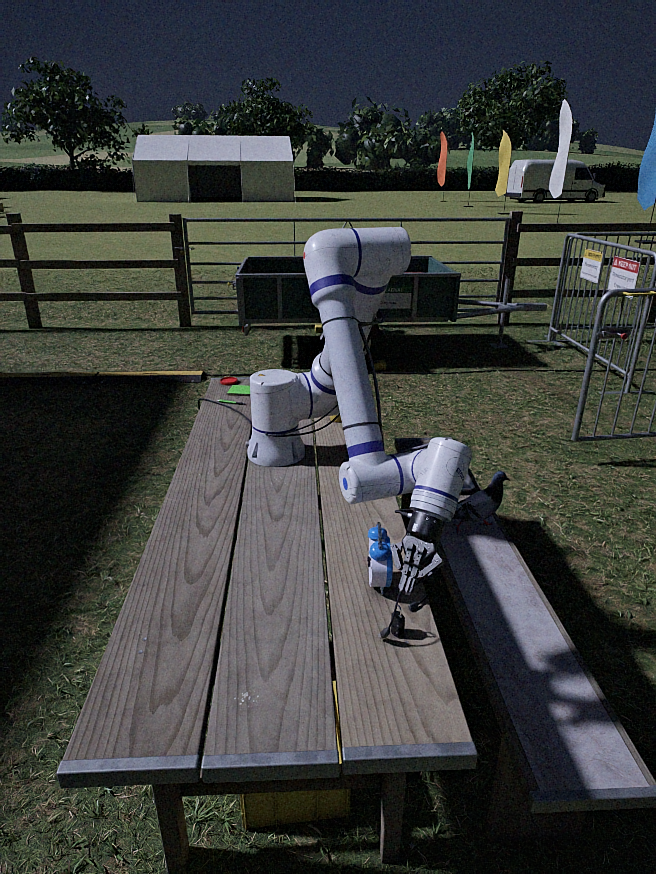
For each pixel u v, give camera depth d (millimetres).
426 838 1548
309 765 963
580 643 2208
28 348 5860
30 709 1932
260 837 1561
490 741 1827
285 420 1893
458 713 1052
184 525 1608
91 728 1022
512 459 3621
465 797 1664
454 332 6483
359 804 1645
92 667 2096
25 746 1808
